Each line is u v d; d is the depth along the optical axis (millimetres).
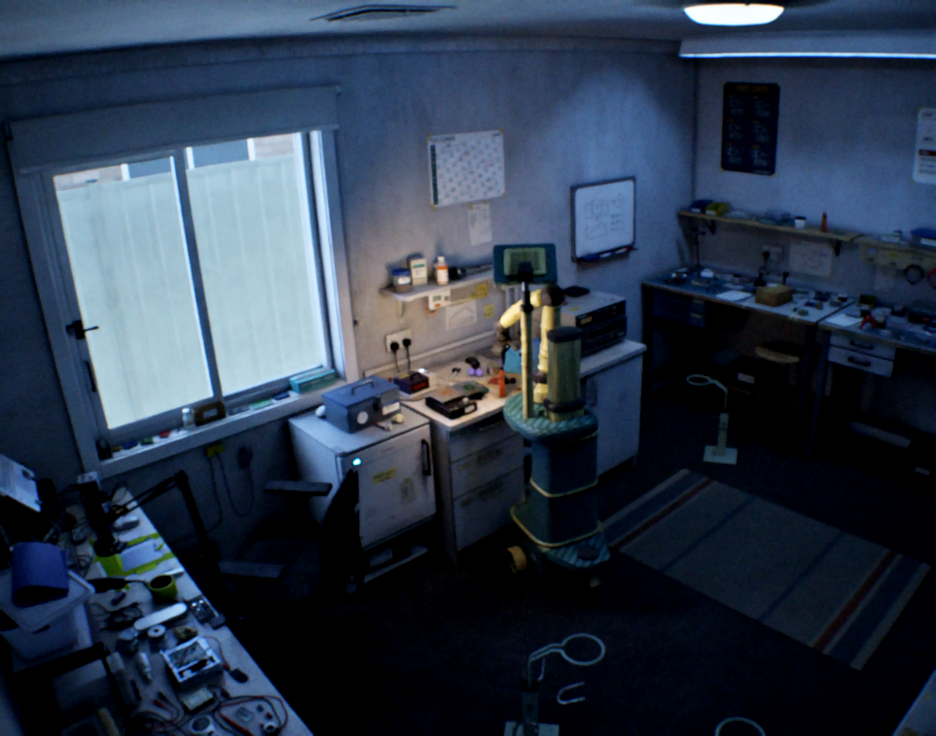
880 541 3453
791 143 4372
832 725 2448
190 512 2033
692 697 2660
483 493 3507
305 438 3266
